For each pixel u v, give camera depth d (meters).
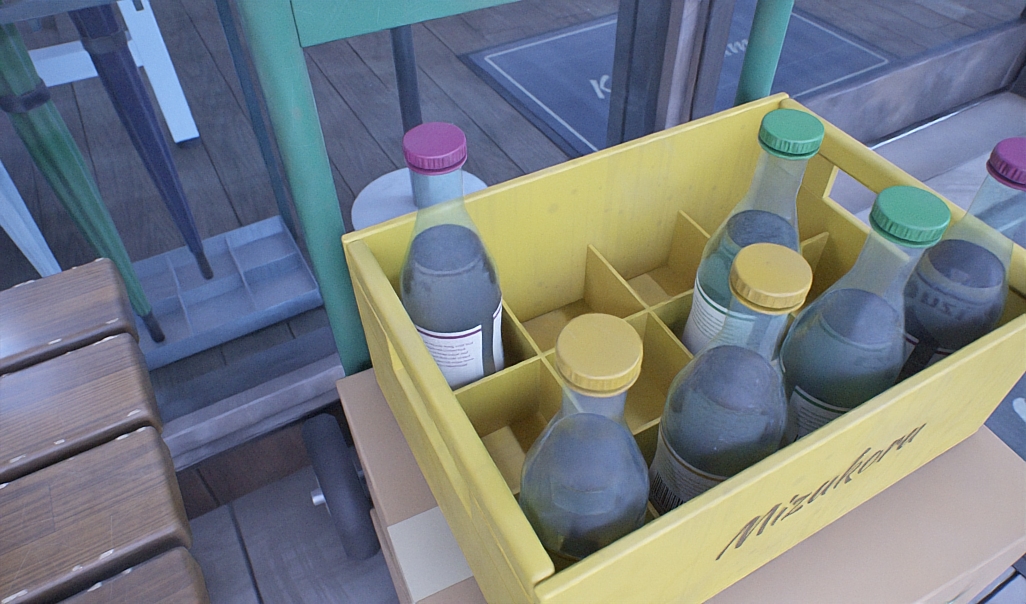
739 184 0.534
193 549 0.799
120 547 0.352
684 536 0.283
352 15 0.350
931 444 0.407
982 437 0.452
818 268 0.520
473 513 0.313
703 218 0.539
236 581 0.773
